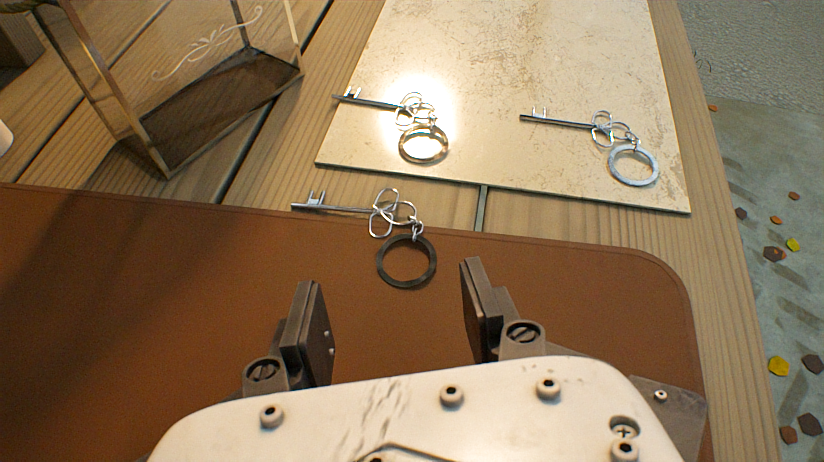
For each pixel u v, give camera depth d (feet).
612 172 0.879
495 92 1.018
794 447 3.172
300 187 0.879
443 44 1.119
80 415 0.623
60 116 1.009
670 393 0.366
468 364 0.672
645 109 0.990
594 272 0.756
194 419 0.301
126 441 0.606
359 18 1.204
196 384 0.653
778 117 5.197
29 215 0.827
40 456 0.588
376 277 0.753
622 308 0.720
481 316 0.447
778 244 4.190
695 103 1.018
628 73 1.061
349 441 0.270
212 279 0.751
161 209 0.832
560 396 0.286
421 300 0.730
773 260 4.079
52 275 0.753
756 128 5.080
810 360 3.537
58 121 1.003
